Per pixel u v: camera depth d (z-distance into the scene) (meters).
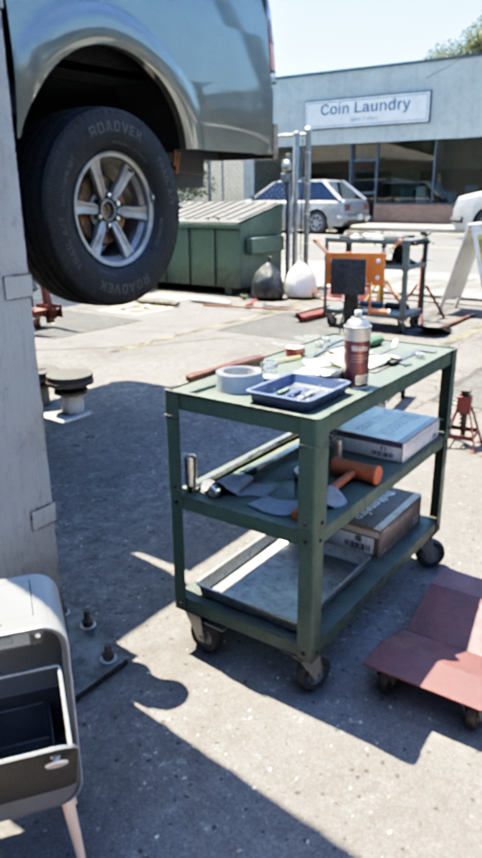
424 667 1.694
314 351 2.124
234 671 1.853
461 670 1.683
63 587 2.255
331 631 1.749
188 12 2.917
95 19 2.491
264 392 1.656
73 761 1.080
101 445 3.520
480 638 1.876
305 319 6.752
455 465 3.224
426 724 1.663
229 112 3.221
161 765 1.551
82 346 5.800
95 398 4.327
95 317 7.148
